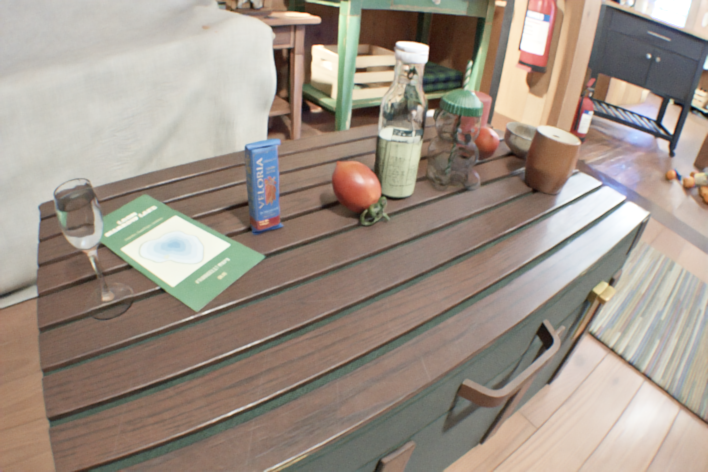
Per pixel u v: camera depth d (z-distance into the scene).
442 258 0.470
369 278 0.434
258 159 0.428
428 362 0.347
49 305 0.354
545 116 1.935
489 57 2.131
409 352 0.355
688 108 2.101
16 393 0.690
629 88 3.398
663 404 0.777
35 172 0.835
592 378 0.865
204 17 1.071
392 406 0.311
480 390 0.375
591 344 0.959
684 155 2.455
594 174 1.878
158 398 0.293
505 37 1.463
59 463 0.225
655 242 1.396
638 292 1.128
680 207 1.694
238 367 0.329
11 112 0.741
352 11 1.442
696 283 1.169
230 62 0.983
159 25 1.197
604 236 0.535
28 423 0.640
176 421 0.279
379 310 0.397
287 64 2.024
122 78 0.872
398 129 0.508
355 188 0.493
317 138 0.734
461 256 0.484
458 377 0.369
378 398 0.314
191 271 0.418
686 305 1.072
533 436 0.744
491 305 0.410
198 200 0.538
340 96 1.655
